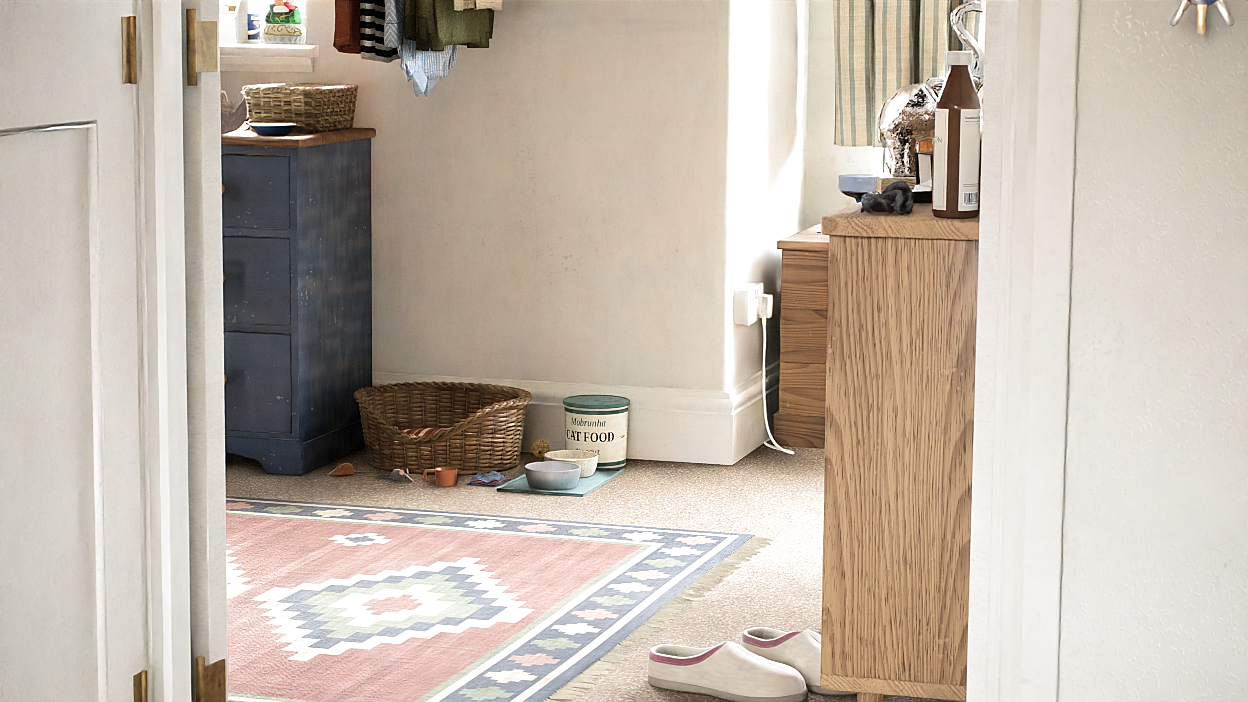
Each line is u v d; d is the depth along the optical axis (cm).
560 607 455.9
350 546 504.3
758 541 514.0
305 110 584.1
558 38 597.6
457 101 606.8
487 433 581.3
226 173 575.9
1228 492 261.6
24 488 271.0
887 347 359.8
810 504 552.1
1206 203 258.5
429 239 613.3
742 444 605.2
